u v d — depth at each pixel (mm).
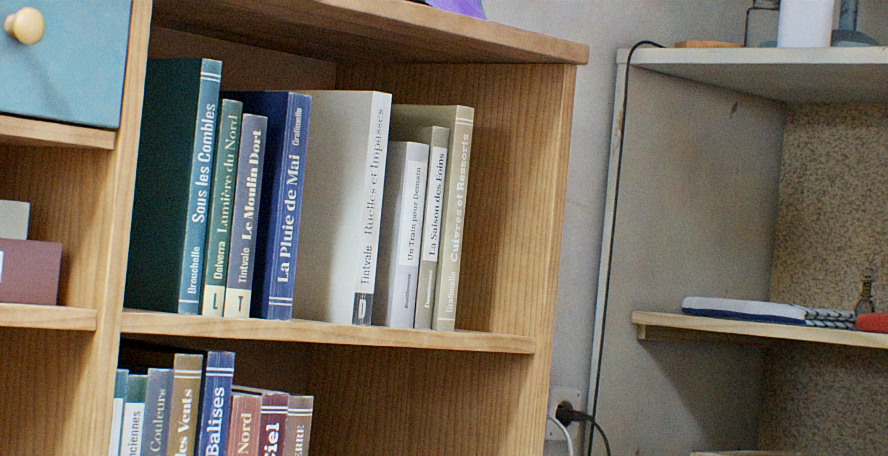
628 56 2895
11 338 1854
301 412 2012
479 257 2307
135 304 1934
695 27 3093
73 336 1798
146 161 1942
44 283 1776
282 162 1982
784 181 3234
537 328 2245
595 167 2919
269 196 1989
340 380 2429
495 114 2311
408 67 2403
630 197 2938
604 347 2907
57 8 1720
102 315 1775
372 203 2082
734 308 2884
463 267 2321
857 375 3120
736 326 2833
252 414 1962
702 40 3109
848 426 3122
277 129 1990
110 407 1785
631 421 2964
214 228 1916
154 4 2068
